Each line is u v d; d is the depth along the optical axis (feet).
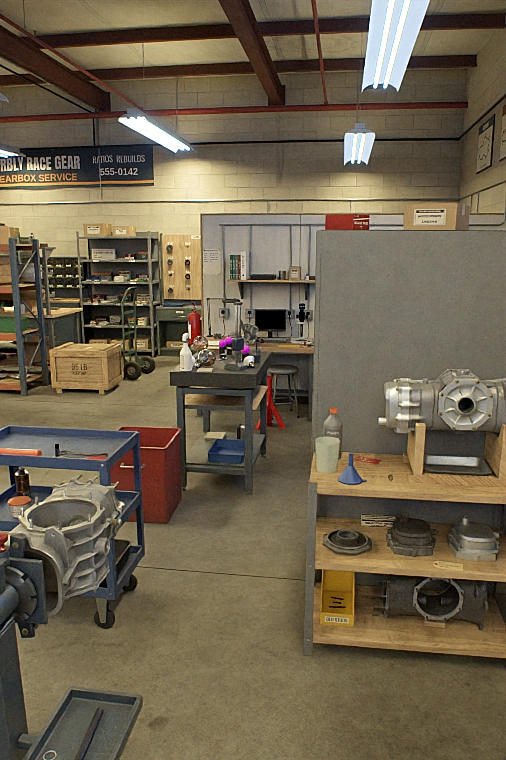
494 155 22.229
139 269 32.108
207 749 6.932
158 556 11.357
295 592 10.179
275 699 7.731
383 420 8.298
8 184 32.137
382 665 8.367
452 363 8.909
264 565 11.049
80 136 31.067
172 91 29.911
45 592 5.118
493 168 22.345
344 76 28.617
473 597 8.488
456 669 8.267
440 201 29.256
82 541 5.137
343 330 9.035
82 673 8.185
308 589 8.332
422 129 28.645
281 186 30.188
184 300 32.219
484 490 7.854
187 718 7.403
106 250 31.684
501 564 8.148
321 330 9.083
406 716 7.427
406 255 8.662
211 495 14.162
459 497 7.736
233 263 20.900
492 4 19.881
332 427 8.839
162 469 12.412
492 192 22.425
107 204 31.662
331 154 29.503
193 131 30.202
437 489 7.893
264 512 13.262
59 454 8.718
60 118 30.196
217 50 24.971
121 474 12.541
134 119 22.589
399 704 7.630
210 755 6.847
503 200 20.824
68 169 31.508
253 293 21.737
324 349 9.140
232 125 29.867
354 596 8.816
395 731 7.191
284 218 20.992
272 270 21.455
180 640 8.912
